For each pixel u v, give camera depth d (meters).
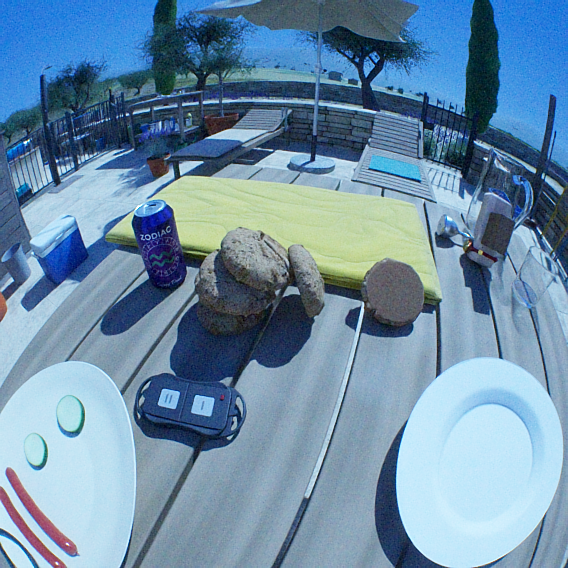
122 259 0.428
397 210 0.527
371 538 0.154
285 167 2.801
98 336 0.308
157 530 0.158
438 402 0.237
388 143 2.643
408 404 0.260
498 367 0.258
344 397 0.272
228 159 2.220
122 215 2.056
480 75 5.368
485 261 0.425
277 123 3.008
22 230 1.485
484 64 4.922
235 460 0.217
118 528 0.127
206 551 0.141
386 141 2.655
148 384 0.268
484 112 6.327
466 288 0.398
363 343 0.322
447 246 0.487
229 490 0.194
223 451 0.223
